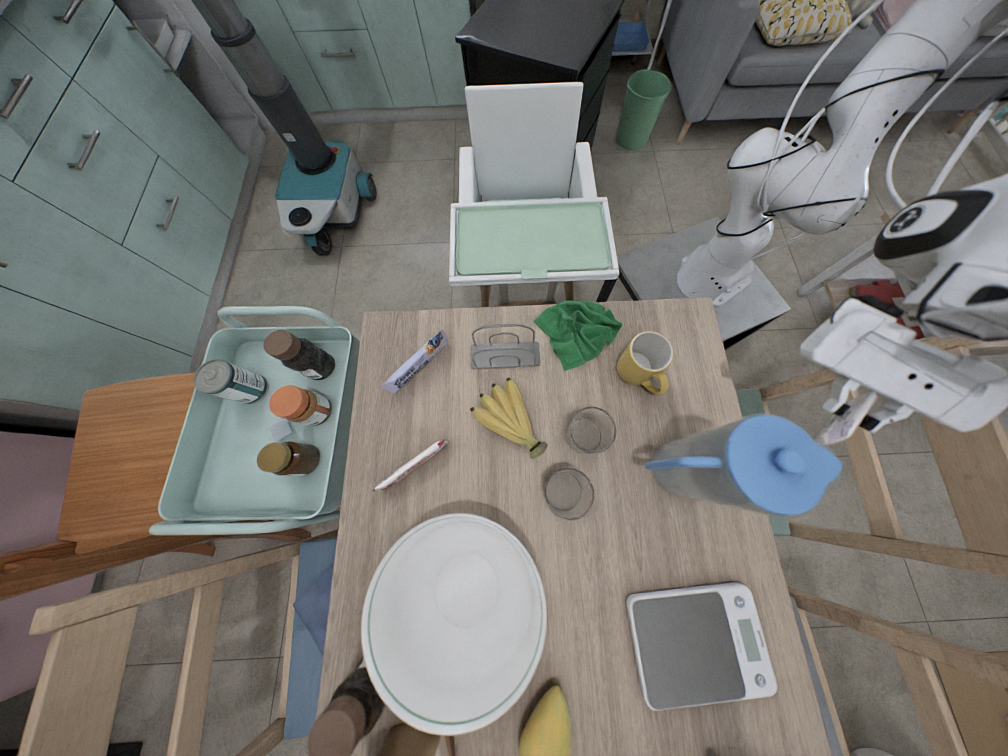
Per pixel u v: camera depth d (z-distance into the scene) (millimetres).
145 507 851
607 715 484
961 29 446
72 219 1002
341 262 1621
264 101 1232
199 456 672
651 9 1876
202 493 668
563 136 866
